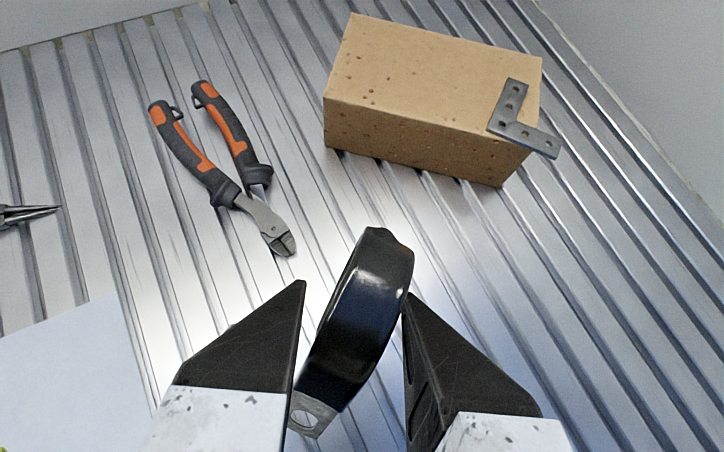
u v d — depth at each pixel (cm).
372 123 32.2
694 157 37.4
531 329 32.2
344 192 35.6
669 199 38.5
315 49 43.2
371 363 11.6
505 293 33.2
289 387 8.6
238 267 32.8
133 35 40.5
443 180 36.9
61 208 33.0
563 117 40.7
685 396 31.2
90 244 32.2
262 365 9.1
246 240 33.3
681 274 35.1
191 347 29.9
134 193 34.7
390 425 29.9
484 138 30.6
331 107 31.5
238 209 34.3
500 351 31.4
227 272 32.1
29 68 39.5
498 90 32.0
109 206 33.5
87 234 32.5
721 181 36.0
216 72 39.6
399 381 30.0
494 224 35.5
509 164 33.0
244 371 8.8
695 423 30.8
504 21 45.3
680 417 30.6
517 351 31.5
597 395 30.9
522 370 31.0
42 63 38.4
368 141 34.8
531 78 32.8
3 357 28.6
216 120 34.9
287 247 32.8
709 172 36.7
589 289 33.9
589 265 34.9
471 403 9.0
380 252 12.8
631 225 36.6
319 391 12.9
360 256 12.3
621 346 32.3
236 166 35.9
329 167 36.5
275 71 40.2
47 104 36.7
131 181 35.3
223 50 42.2
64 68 39.8
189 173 35.2
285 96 39.1
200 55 40.2
